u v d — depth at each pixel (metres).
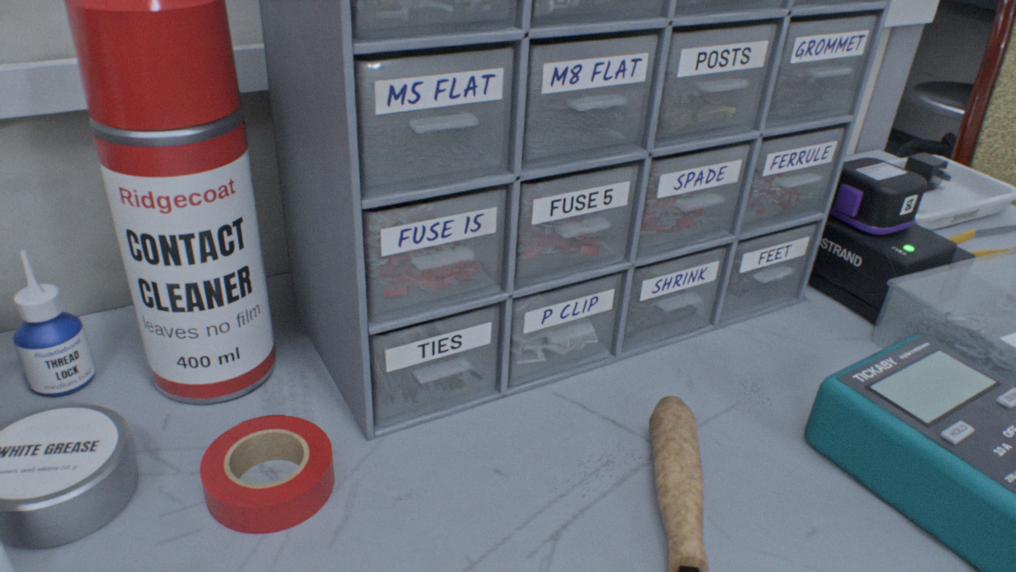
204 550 0.323
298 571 0.316
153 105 0.316
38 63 0.392
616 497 0.360
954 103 1.910
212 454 0.347
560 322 0.411
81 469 0.322
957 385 0.373
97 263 0.465
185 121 0.324
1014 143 1.369
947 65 2.610
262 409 0.400
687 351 0.463
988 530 0.320
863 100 0.750
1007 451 0.334
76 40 0.310
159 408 0.397
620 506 0.355
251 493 0.328
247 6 0.436
